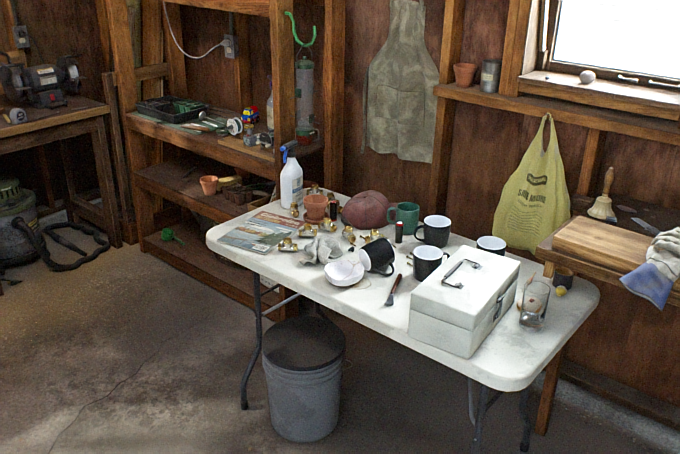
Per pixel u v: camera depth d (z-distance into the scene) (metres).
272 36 2.385
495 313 1.703
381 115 2.798
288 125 2.558
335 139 2.820
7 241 3.326
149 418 2.438
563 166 2.372
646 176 2.189
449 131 2.609
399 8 2.582
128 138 3.305
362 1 2.716
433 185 2.681
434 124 2.634
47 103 3.247
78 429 2.382
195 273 3.311
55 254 3.582
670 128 2.000
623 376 2.496
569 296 1.888
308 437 2.324
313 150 2.785
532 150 2.265
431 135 2.681
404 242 2.184
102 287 3.276
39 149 3.738
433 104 2.607
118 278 3.358
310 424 2.294
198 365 2.725
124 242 3.721
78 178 4.084
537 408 2.513
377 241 1.994
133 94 3.249
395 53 2.644
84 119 3.253
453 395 2.575
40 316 3.037
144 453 2.281
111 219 3.568
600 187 2.306
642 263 1.671
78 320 3.011
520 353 1.639
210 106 3.380
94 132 3.367
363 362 2.756
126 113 3.244
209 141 2.868
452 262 1.786
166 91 3.866
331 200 2.430
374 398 2.553
